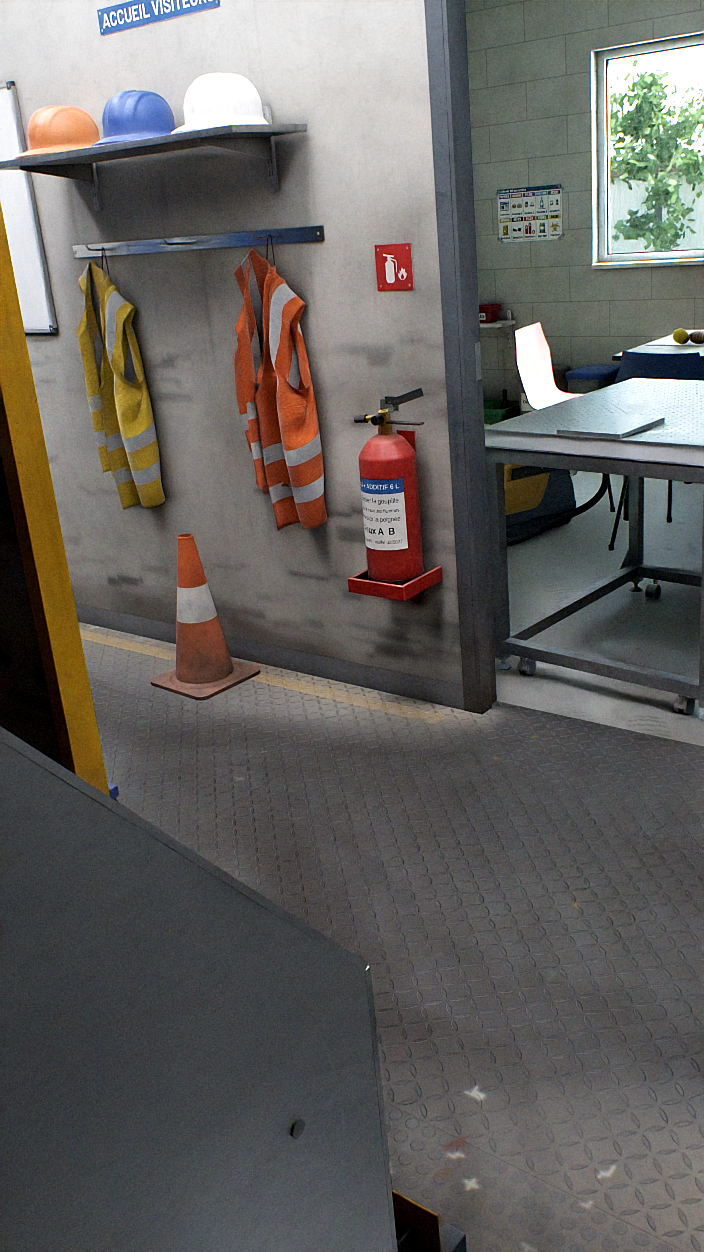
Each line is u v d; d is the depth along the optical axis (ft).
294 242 10.437
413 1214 4.101
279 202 10.409
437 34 8.907
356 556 11.271
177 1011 1.208
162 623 13.527
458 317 9.636
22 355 6.395
